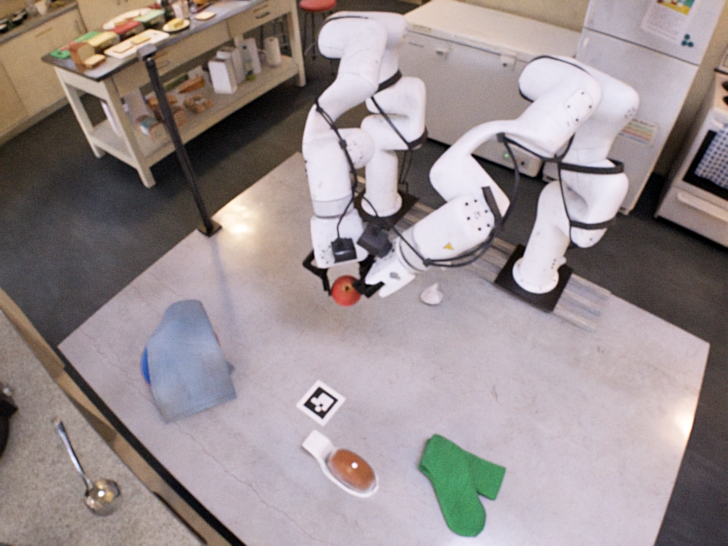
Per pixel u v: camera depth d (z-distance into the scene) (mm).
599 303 1181
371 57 850
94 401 1968
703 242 2486
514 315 1169
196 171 3082
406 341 1132
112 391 1058
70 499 863
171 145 2973
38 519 828
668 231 2554
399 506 876
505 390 1033
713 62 2232
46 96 3720
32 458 920
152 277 1299
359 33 853
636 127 2221
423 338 1136
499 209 667
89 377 1084
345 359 1105
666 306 2198
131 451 1699
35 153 3424
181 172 3085
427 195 2816
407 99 1106
